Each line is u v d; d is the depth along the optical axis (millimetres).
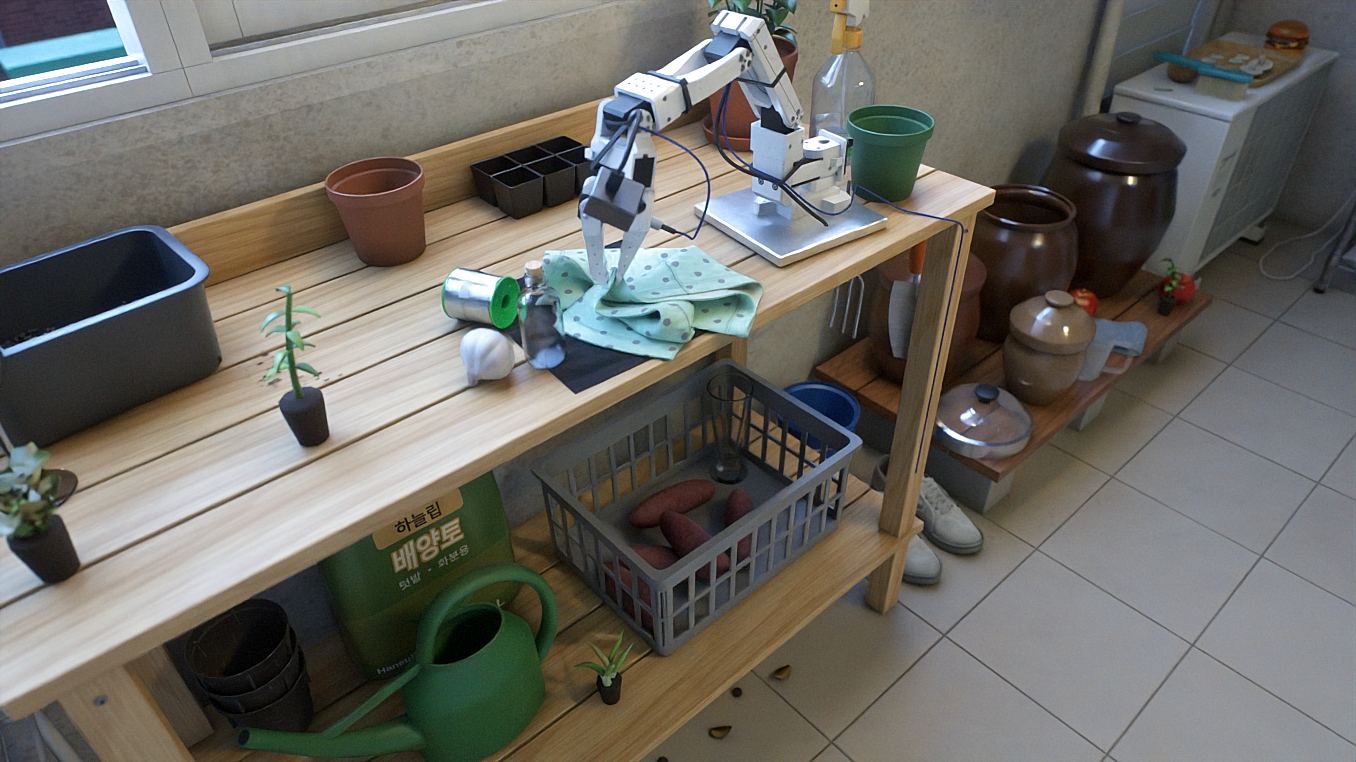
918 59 1673
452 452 714
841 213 1005
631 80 793
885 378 1851
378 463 705
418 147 1067
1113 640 1501
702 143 1240
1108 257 1968
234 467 703
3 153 794
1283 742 1343
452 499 1159
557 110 1178
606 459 1584
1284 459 1861
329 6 974
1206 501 1765
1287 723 1369
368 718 1184
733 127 1205
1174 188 1919
